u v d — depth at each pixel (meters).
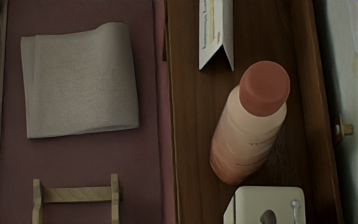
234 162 0.555
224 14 0.630
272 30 0.684
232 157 0.548
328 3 0.621
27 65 0.888
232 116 0.495
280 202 0.522
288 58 0.673
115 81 0.862
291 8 0.686
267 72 0.459
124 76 0.870
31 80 0.880
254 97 0.454
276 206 0.521
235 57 0.670
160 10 0.941
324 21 0.637
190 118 0.644
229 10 0.666
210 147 0.609
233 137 0.517
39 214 0.783
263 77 0.457
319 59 0.603
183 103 0.650
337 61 0.600
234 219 0.524
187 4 0.691
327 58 0.631
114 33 0.881
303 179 0.626
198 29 0.681
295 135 0.642
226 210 0.574
